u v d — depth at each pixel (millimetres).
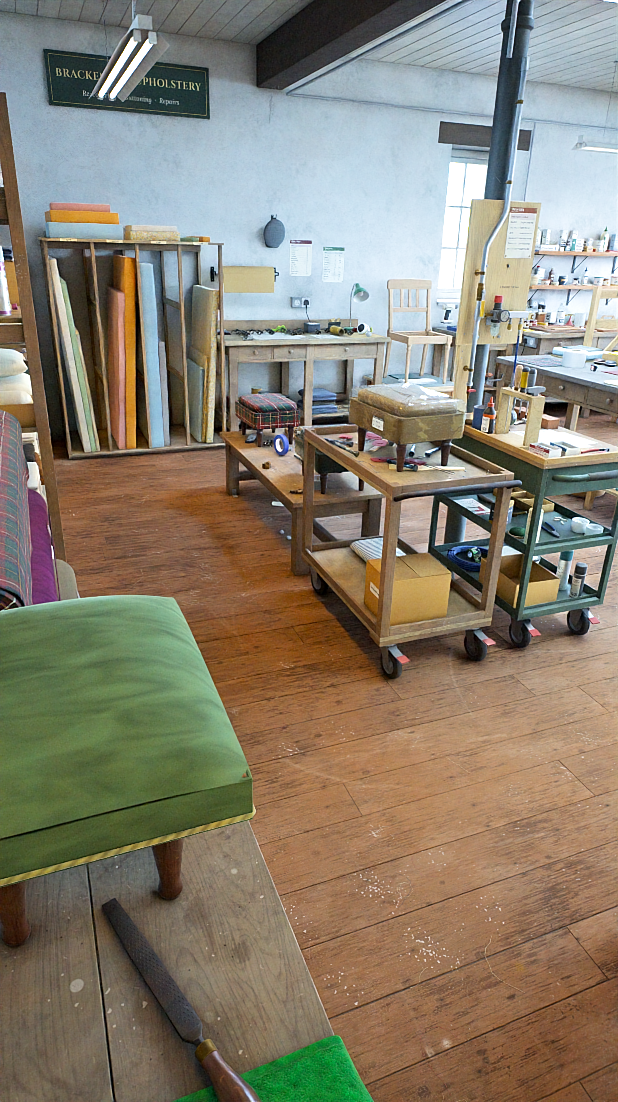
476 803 2151
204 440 5740
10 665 755
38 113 5029
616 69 5777
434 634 2758
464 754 2358
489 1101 1400
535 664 2882
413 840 2010
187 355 6097
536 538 2806
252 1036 671
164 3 4482
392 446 3016
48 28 4860
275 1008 696
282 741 2394
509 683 2751
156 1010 691
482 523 3024
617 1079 1443
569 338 6713
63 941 756
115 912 782
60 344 5687
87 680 733
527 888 1869
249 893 818
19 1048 655
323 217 6059
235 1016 688
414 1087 1420
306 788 2190
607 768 2313
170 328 5955
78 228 4783
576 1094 1416
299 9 4523
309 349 5786
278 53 4965
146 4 4511
